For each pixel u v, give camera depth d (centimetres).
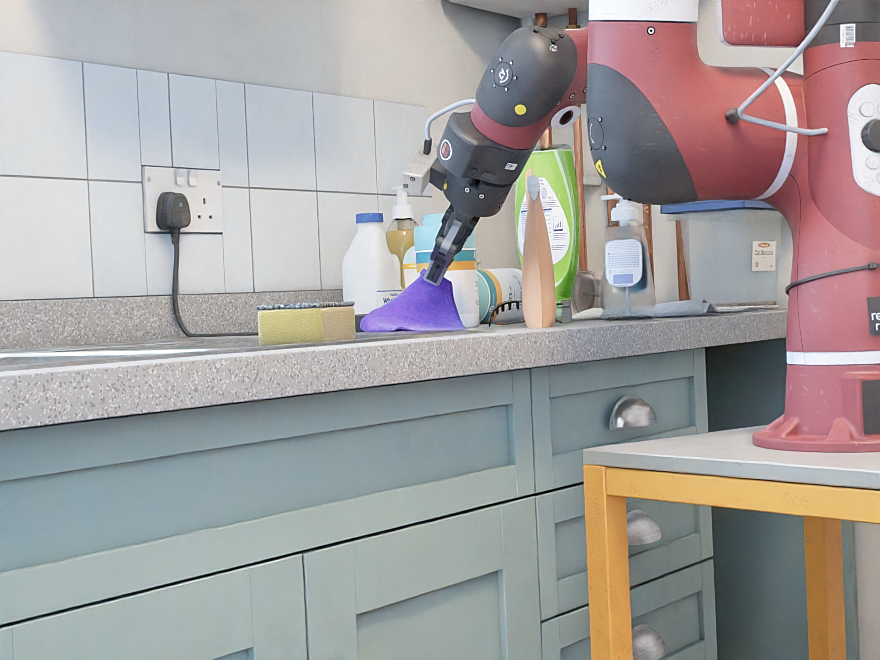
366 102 243.3
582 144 275.8
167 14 208.5
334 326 155.8
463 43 267.0
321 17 235.4
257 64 223.1
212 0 215.7
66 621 116.0
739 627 259.8
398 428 152.0
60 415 110.8
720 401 260.0
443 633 157.5
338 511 142.8
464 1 258.2
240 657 132.6
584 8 269.4
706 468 144.0
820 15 149.4
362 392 146.2
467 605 161.1
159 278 205.4
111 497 121.0
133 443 122.0
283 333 153.2
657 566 194.7
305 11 232.3
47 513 115.7
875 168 147.3
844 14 148.2
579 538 180.5
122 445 121.0
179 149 209.0
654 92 146.4
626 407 186.6
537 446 171.8
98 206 196.9
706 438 162.5
